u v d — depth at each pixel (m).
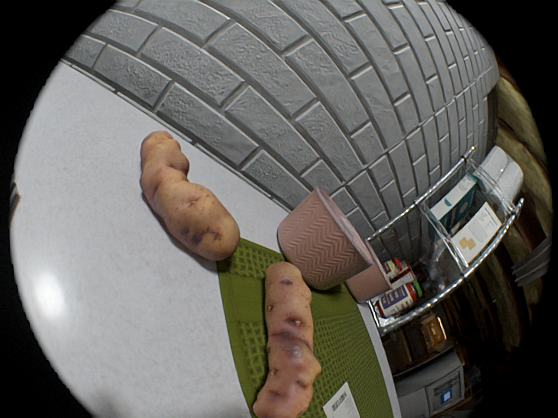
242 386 0.077
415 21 0.104
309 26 0.170
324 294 0.245
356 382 0.153
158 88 0.200
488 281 1.086
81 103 0.060
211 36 0.161
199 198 0.108
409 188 0.514
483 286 1.367
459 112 0.289
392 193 0.515
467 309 2.109
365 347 0.237
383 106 0.302
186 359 0.069
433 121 0.327
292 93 0.271
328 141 0.356
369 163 0.417
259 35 0.179
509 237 0.557
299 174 0.413
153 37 0.117
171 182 0.101
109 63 0.104
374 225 0.626
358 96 0.288
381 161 0.415
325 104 0.298
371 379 0.180
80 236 0.053
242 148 0.336
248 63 0.216
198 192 0.109
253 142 0.332
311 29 0.176
